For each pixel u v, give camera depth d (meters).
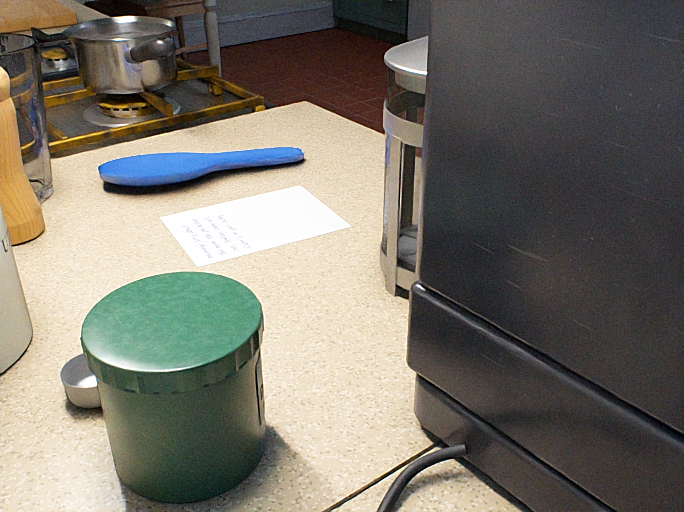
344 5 5.206
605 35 0.258
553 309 0.319
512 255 0.327
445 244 0.360
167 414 0.355
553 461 0.350
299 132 0.883
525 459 0.366
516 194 0.314
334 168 0.786
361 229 0.662
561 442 0.341
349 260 0.613
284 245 0.636
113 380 0.346
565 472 0.346
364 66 4.507
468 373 0.379
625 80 0.258
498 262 0.336
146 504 0.388
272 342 0.513
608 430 0.316
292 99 3.930
